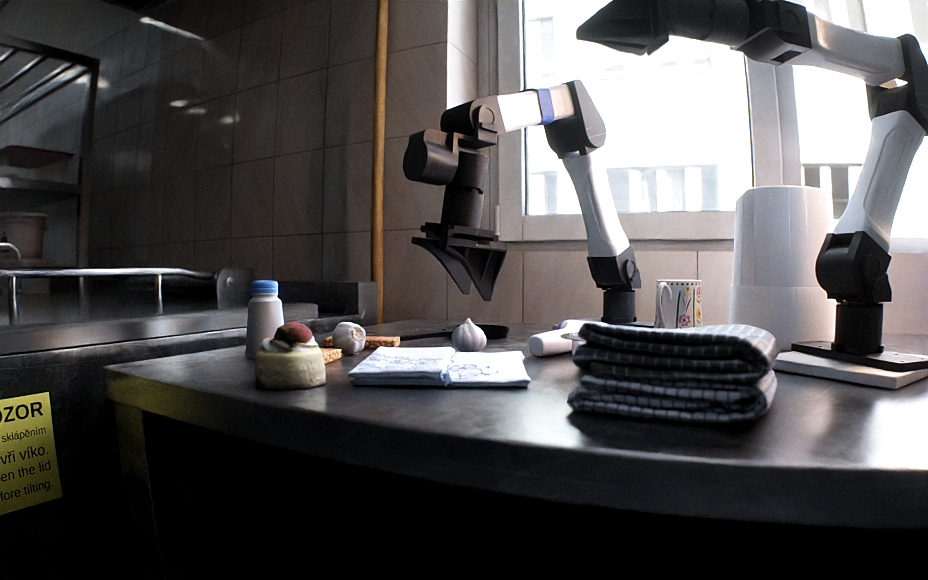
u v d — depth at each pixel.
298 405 0.481
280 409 0.482
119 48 2.150
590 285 1.298
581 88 0.874
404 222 1.507
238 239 1.789
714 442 0.364
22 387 0.564
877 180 0.570
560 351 0.777
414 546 0.866
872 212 0.562
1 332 0.544
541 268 1.348
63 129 2.392
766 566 1.025
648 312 1.242
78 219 1.933
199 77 1.879
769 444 0.350
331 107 1.606
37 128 2.555
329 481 1.030
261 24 1.736
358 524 1.115
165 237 1.975
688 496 0.336
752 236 0.819
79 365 0.643
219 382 0.566
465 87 1.545
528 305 1.365
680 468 0.338
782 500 0.309
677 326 0.756
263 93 1.730
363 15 1.551
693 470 0.334
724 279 1.166
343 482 1.071
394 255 1.523
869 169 0.589
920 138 0.567
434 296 1.475
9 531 0.525
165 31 1.987
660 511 0.344
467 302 1.435
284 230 1.696
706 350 0.409
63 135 2.391
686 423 0.417
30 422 0.571
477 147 0.779
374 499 1.174
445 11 1.435
